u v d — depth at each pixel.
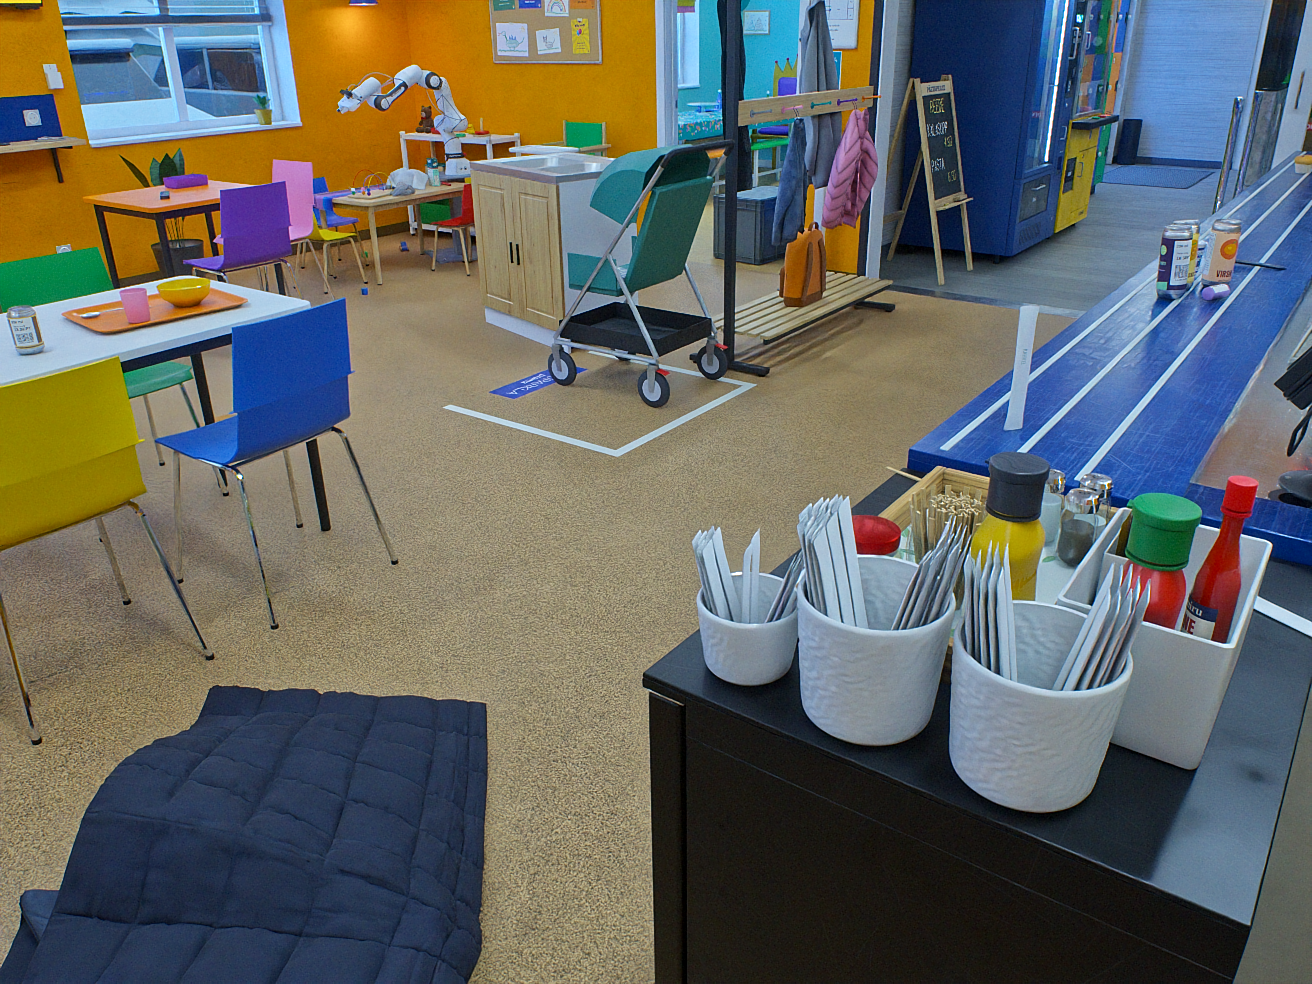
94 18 5.962
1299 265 2.393
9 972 1.640
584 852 1.956
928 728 0.878
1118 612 0.703
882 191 5.944
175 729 2.319
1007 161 6.340
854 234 6.020
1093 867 0.737
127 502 2.447
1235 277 2.287
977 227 6.598
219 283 3.200
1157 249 7.023
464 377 4.643
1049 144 6.747
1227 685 0.901
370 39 7.366
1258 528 1.155
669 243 4.179
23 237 5.816
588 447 3.844
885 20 5.468
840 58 5.522
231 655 2.595
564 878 1.896
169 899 1.619
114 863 1.648
